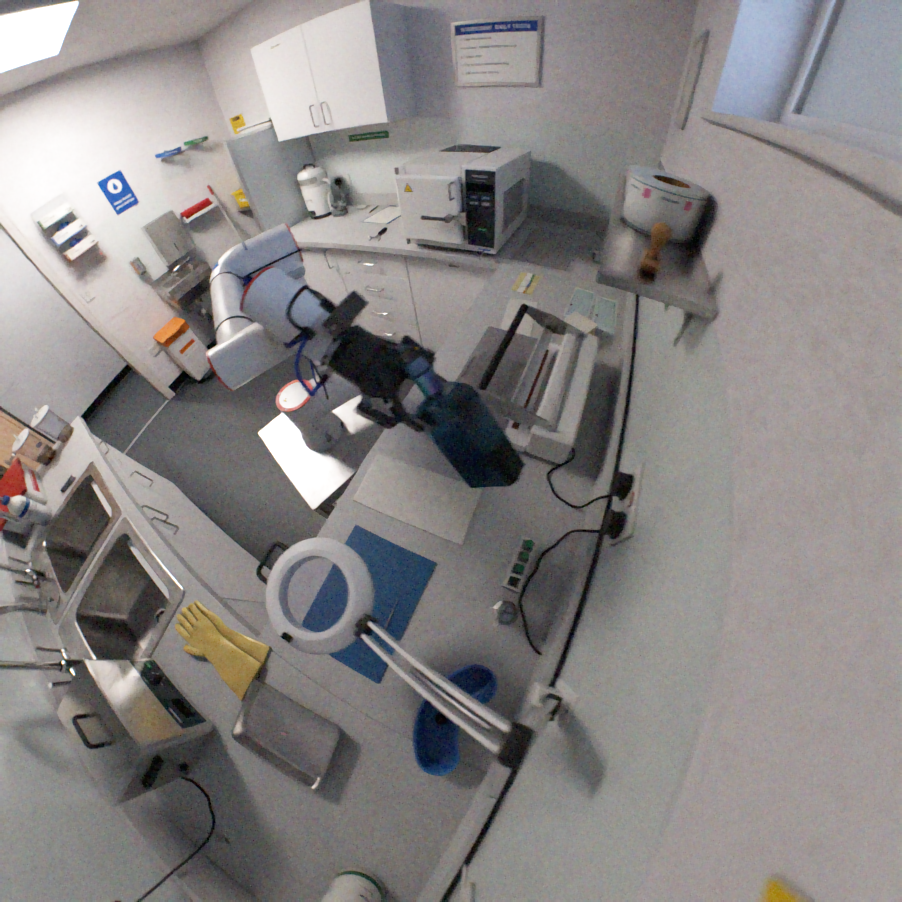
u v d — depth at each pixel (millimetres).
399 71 1088
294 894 205
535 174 1452
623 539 462
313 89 1129
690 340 449
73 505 739
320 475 899
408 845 300
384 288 1843
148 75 953
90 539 807
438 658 537
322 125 1309
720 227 388
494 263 1357
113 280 1446
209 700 446
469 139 1408
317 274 1967
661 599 278
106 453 990
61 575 579
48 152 714
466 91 1184
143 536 669
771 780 66
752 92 364
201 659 499
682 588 250
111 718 255
